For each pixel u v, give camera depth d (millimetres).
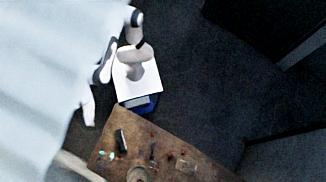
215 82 2526
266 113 2428
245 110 2474
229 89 2500
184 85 2588
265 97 2425
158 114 2643
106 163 1884
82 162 2239
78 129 2794
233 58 2480
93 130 2766
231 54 2482
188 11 2553
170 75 2611
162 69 2625
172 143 1799
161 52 2621
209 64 2532
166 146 1807
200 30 2537
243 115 2479
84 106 1289
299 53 1949
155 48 2632
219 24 2473
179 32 2580
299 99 2343
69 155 2188
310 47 1771
